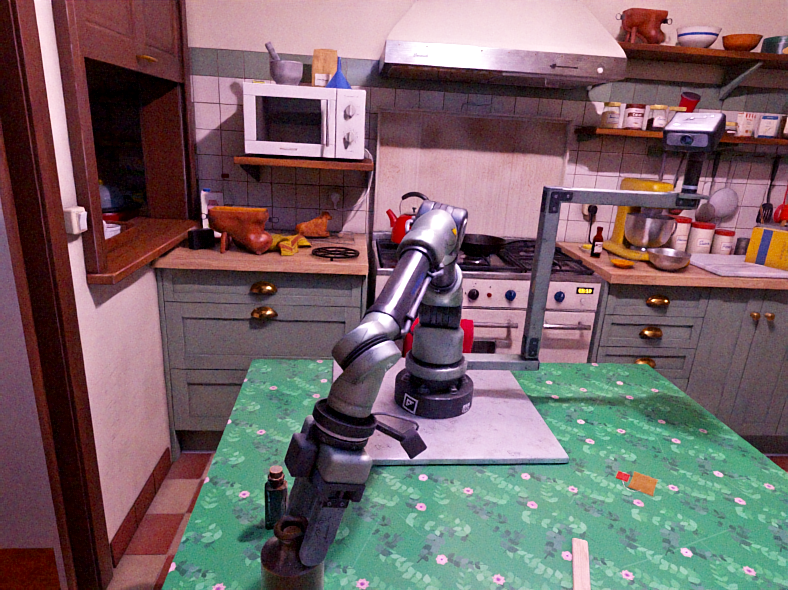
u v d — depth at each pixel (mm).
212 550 731
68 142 1355
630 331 2218
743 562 765
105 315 1589
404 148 2428
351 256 2038
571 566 740
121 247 1779
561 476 937
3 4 1111
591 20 1985
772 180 2596
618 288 2145
